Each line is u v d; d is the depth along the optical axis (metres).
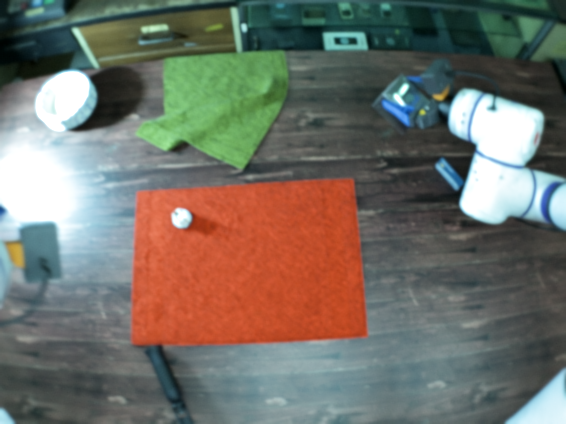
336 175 1.021
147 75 1.123
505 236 0.970
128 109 1.084
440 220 0.983
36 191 0.999
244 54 1.139
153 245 0.951
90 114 1.080
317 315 0.902
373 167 1.029
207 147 1.039
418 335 0.890
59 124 1.002
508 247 0.960
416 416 0.826
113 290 0.917
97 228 0.967
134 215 0.980
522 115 0.644
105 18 1.106
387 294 0.922
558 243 0.964
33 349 0.859
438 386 0.849
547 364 0.856
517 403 0.827
